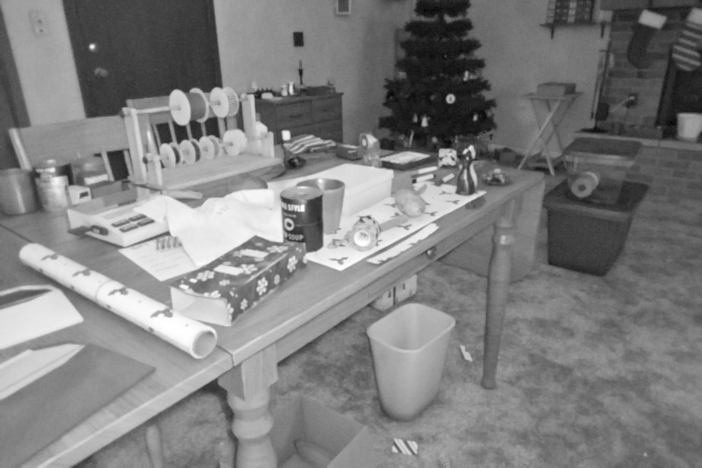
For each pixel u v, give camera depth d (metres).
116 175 3.284
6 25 2.657
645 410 1.641
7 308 0.778
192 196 1.299
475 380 1.792
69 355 0.666
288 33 4.146
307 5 4.241
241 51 3.827
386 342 1.656
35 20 2.738
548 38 4.624
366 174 1.248
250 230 1.030
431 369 1.575
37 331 0.715
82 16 2.926
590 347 1.972
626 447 1.497
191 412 1.660
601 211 2.377
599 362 1.881
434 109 4.154
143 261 0.942
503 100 5.051
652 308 2.243
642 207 3.528
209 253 0.962
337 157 1.735
